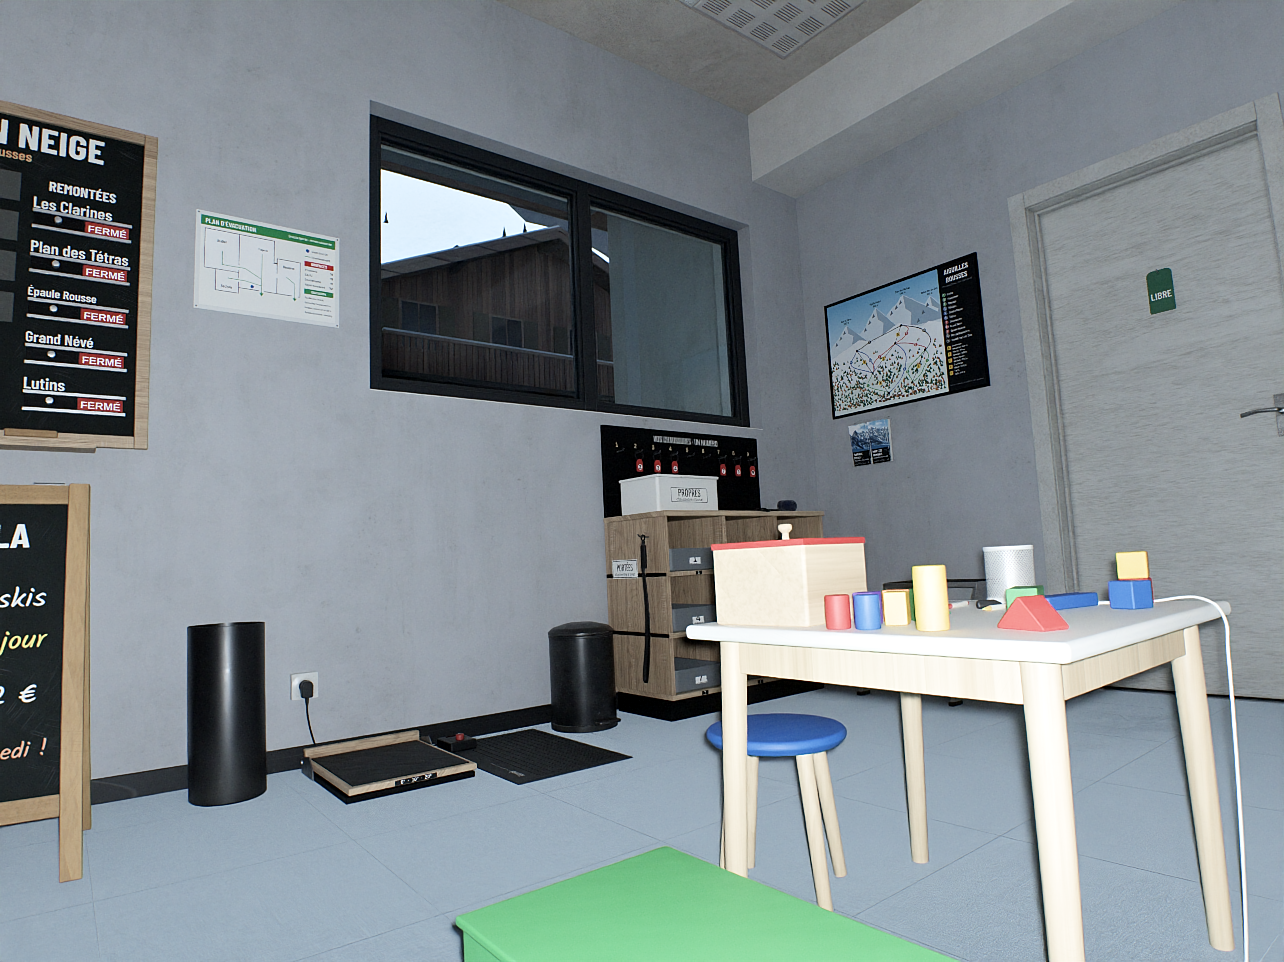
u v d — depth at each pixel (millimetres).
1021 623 876
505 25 3169
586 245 3418
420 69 2901
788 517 3443
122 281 2201
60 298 2101
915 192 3664
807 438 4100
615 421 3306
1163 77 2814
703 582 3149
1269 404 2619
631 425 3359
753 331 3953
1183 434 2831
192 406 2300
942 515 3519
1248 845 1398
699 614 2963
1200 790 1068
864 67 3491
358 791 1965
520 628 2915
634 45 3482
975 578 3384
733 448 3687
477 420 2897
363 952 1185
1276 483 2598
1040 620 856
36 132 2099
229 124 2447
